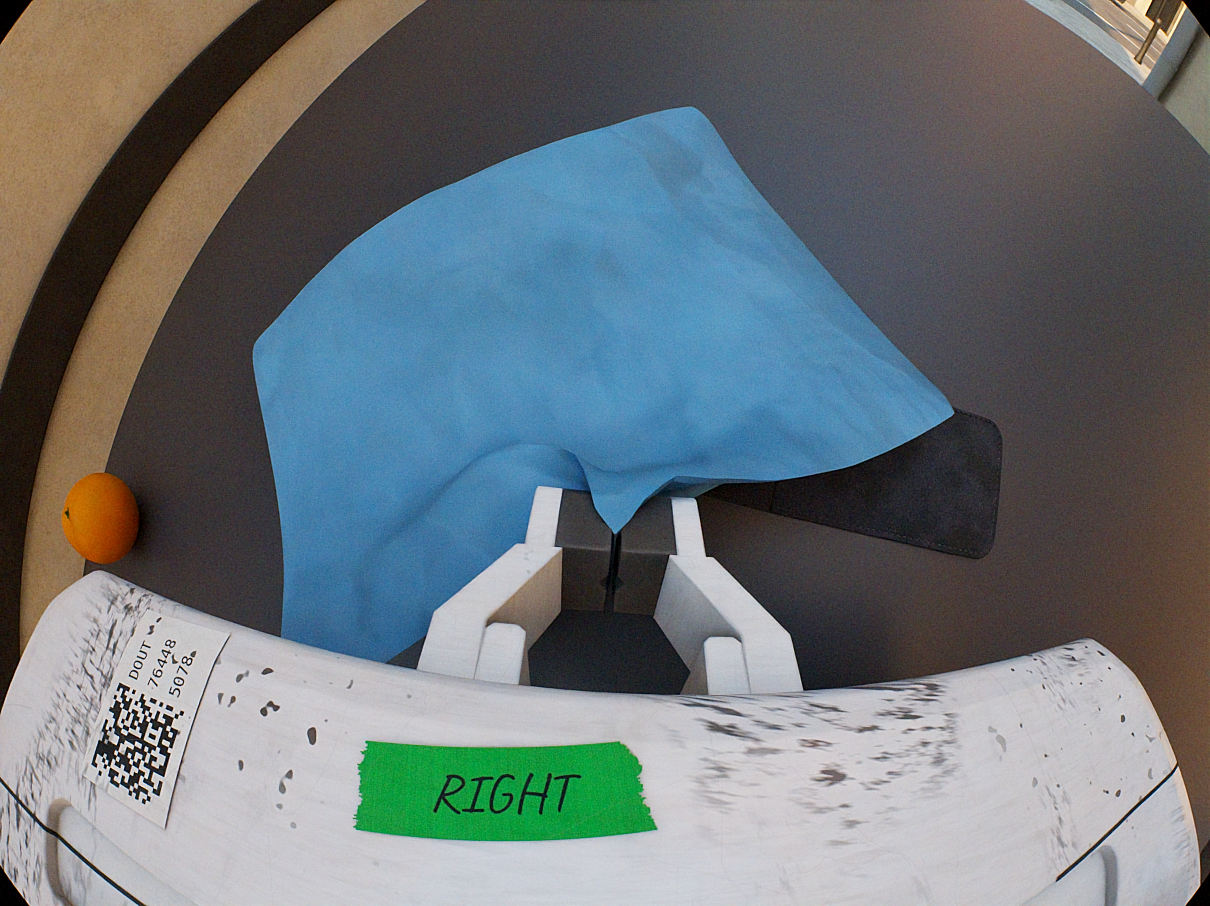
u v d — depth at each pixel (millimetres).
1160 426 121
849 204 165
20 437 217
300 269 194
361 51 459
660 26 209
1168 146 153
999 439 135
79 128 166
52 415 263
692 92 190
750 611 70
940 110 174
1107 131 162
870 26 198
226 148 365
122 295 318
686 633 80
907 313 151
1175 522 110
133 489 185
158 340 208
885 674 126
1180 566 104
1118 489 122
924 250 156
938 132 171
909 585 131
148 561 172
